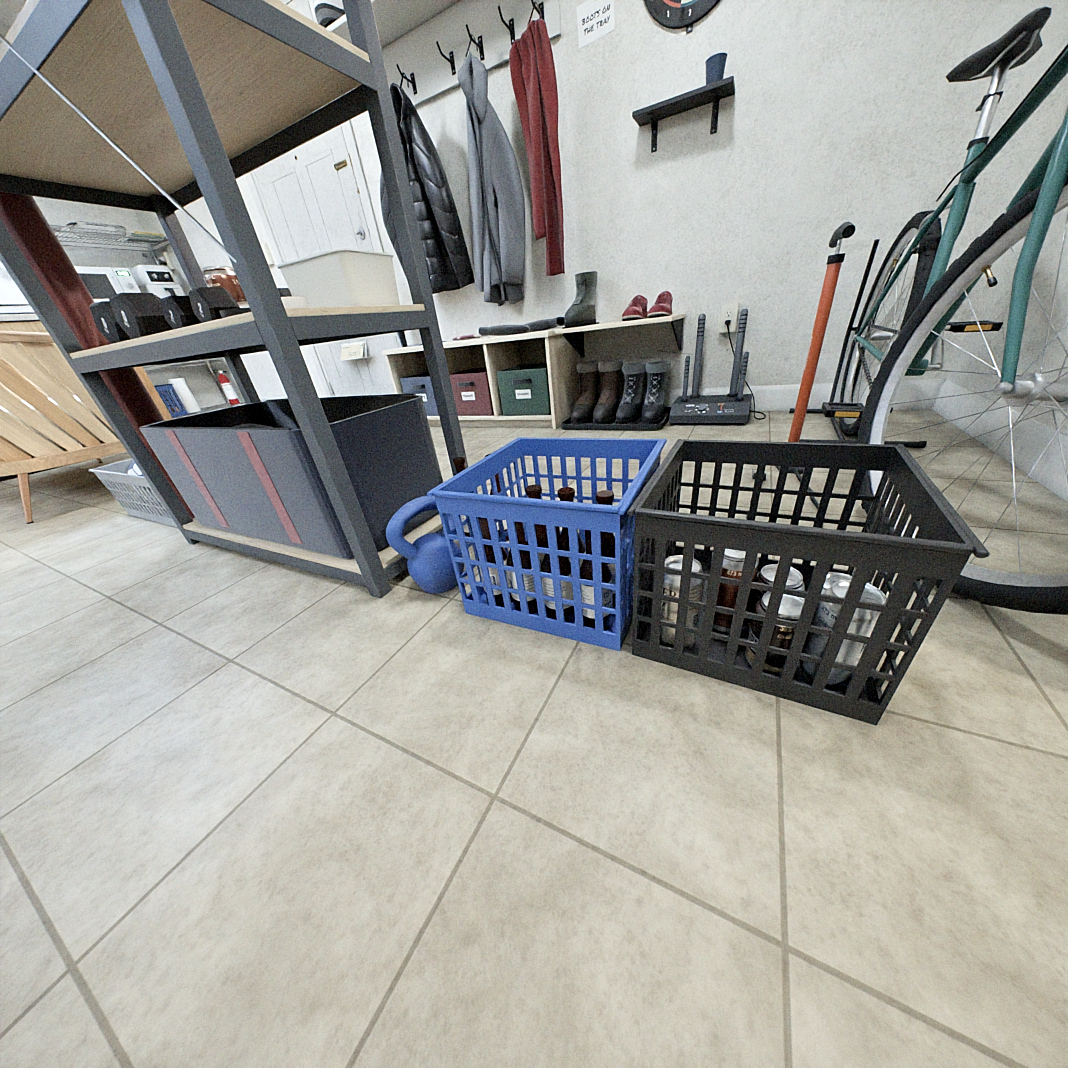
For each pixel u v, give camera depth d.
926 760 0.449
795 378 1.772
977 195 1.305
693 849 0.401
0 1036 0.340
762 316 1.715
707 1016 0.306
